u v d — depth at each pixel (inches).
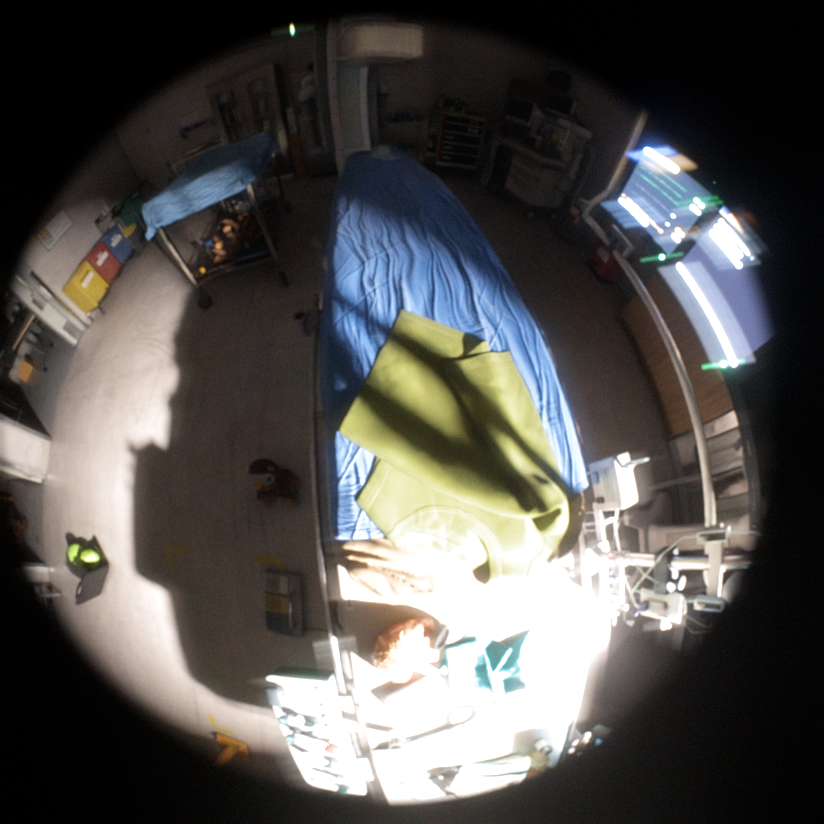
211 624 34.63
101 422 51.06
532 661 11.54
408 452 14.44
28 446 33.24
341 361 17.33
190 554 40.46
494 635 13.08
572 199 80.62
